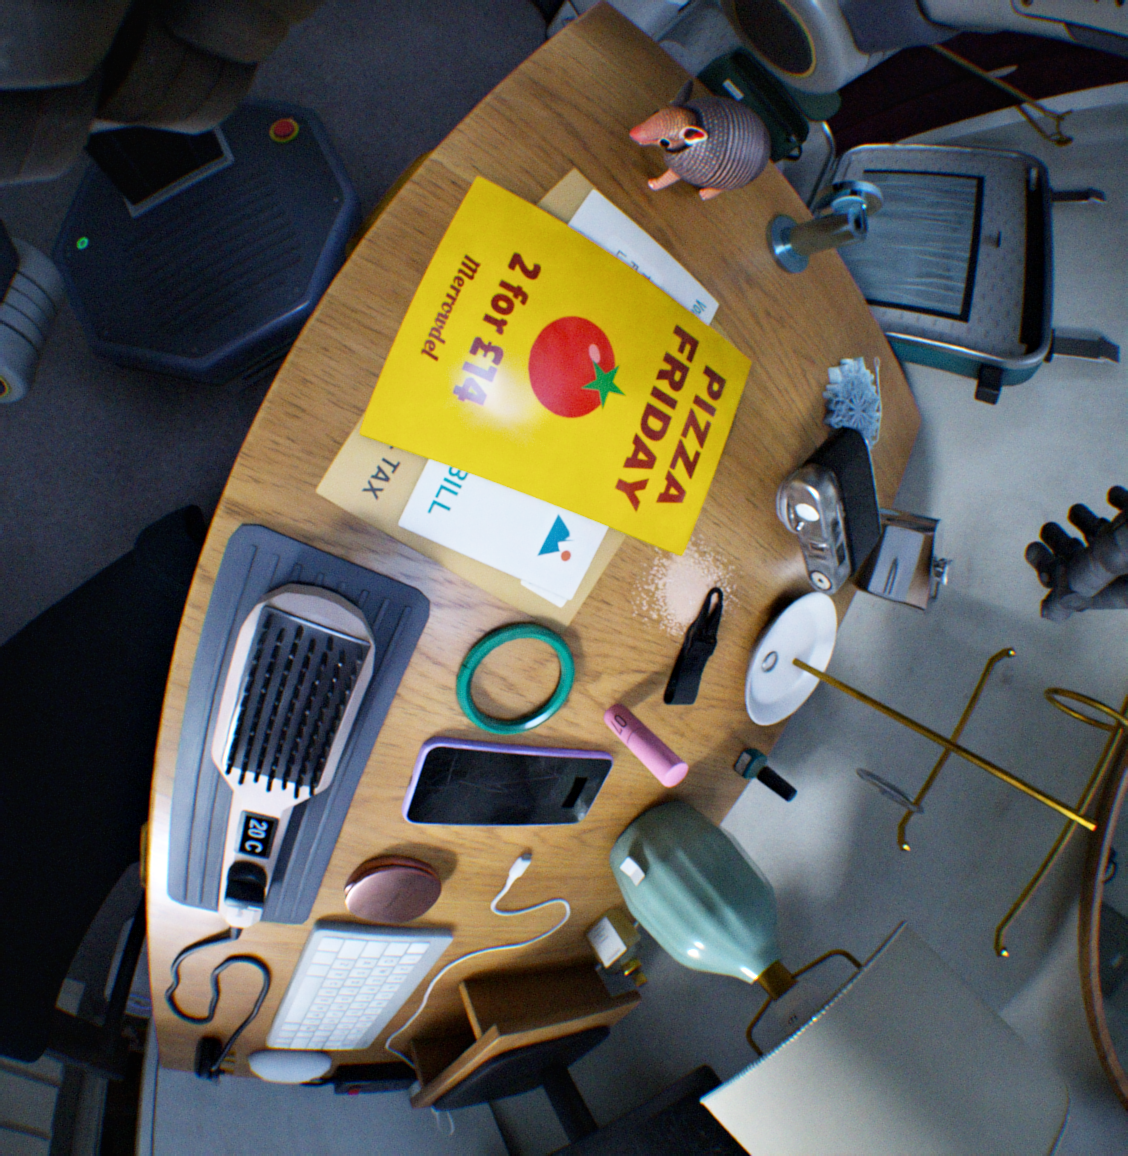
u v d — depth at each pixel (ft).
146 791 1.216
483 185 0.542
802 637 1.234
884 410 1.184
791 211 0.814
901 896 0.892
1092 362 0.785
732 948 0.785
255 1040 0.863
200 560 0.559
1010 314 0.976
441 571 0.735
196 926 0.685
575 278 0.655
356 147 2.012
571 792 0.988
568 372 0.703
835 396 1.021
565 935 1.276
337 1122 1.019
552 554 0.799
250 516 0.576
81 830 0.940
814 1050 0.421
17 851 0.665
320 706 0.593
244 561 0.575
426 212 0.541
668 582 0.957
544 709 0.890
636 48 0.536
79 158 1.133
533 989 1.210
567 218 0.625
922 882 0.864
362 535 0.661
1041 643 0.841
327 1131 0.949
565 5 1.715
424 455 0.648
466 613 0.777
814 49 0.318
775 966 0.743
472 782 0.859
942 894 0.798
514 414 0.688
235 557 0.570
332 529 0.638
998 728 0.877
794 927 1.100
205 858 0.650
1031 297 0.913
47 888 0.715
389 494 0.655
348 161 2.033
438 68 1.951
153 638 1.205
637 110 0.595
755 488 0.996
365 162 2.082
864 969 0.504
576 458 0.757
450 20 1.780
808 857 1.197
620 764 1.074
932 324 1.186
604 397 0.744
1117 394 0.704
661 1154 0.584
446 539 0.709
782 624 1.161
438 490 0.680
